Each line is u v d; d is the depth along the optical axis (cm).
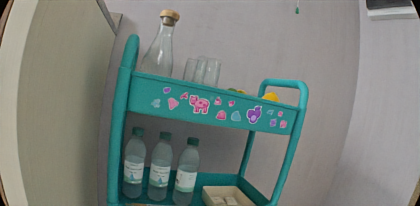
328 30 91.2
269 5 77.2
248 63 77.6
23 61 11.0
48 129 19.2
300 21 83.8
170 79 37.9
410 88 66.5
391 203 63.8
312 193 105.6
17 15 9.5
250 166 85.1
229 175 72.4
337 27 93.9
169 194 61.9
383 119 84.1
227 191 68.1
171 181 65.1
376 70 91.6
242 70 77.2
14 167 11.1
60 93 22.4
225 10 71.3
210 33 70.9
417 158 55.7
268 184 90.7
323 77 93.3
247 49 76.6
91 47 34.1
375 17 86.0
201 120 42.0
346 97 103.3
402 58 71.7
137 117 66.8
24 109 12.5
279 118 48.4
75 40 23.8
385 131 81.4
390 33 79.0
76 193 33.5
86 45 30.3
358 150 98.1
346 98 103.5
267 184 90.4
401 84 73.0
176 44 67.6
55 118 21.5
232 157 81.3
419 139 56.9
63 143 25.7
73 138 31.6
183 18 66.9
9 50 9.8
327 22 90.4
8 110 10.6
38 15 11.2
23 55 10.7
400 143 69.5
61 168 24.6
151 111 38.3
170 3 64.4
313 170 101.4
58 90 21.4
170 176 64.9
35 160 15.2
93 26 31.1
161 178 54.3
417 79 61.4
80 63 29.4
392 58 79.2
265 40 78.7
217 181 71.0
